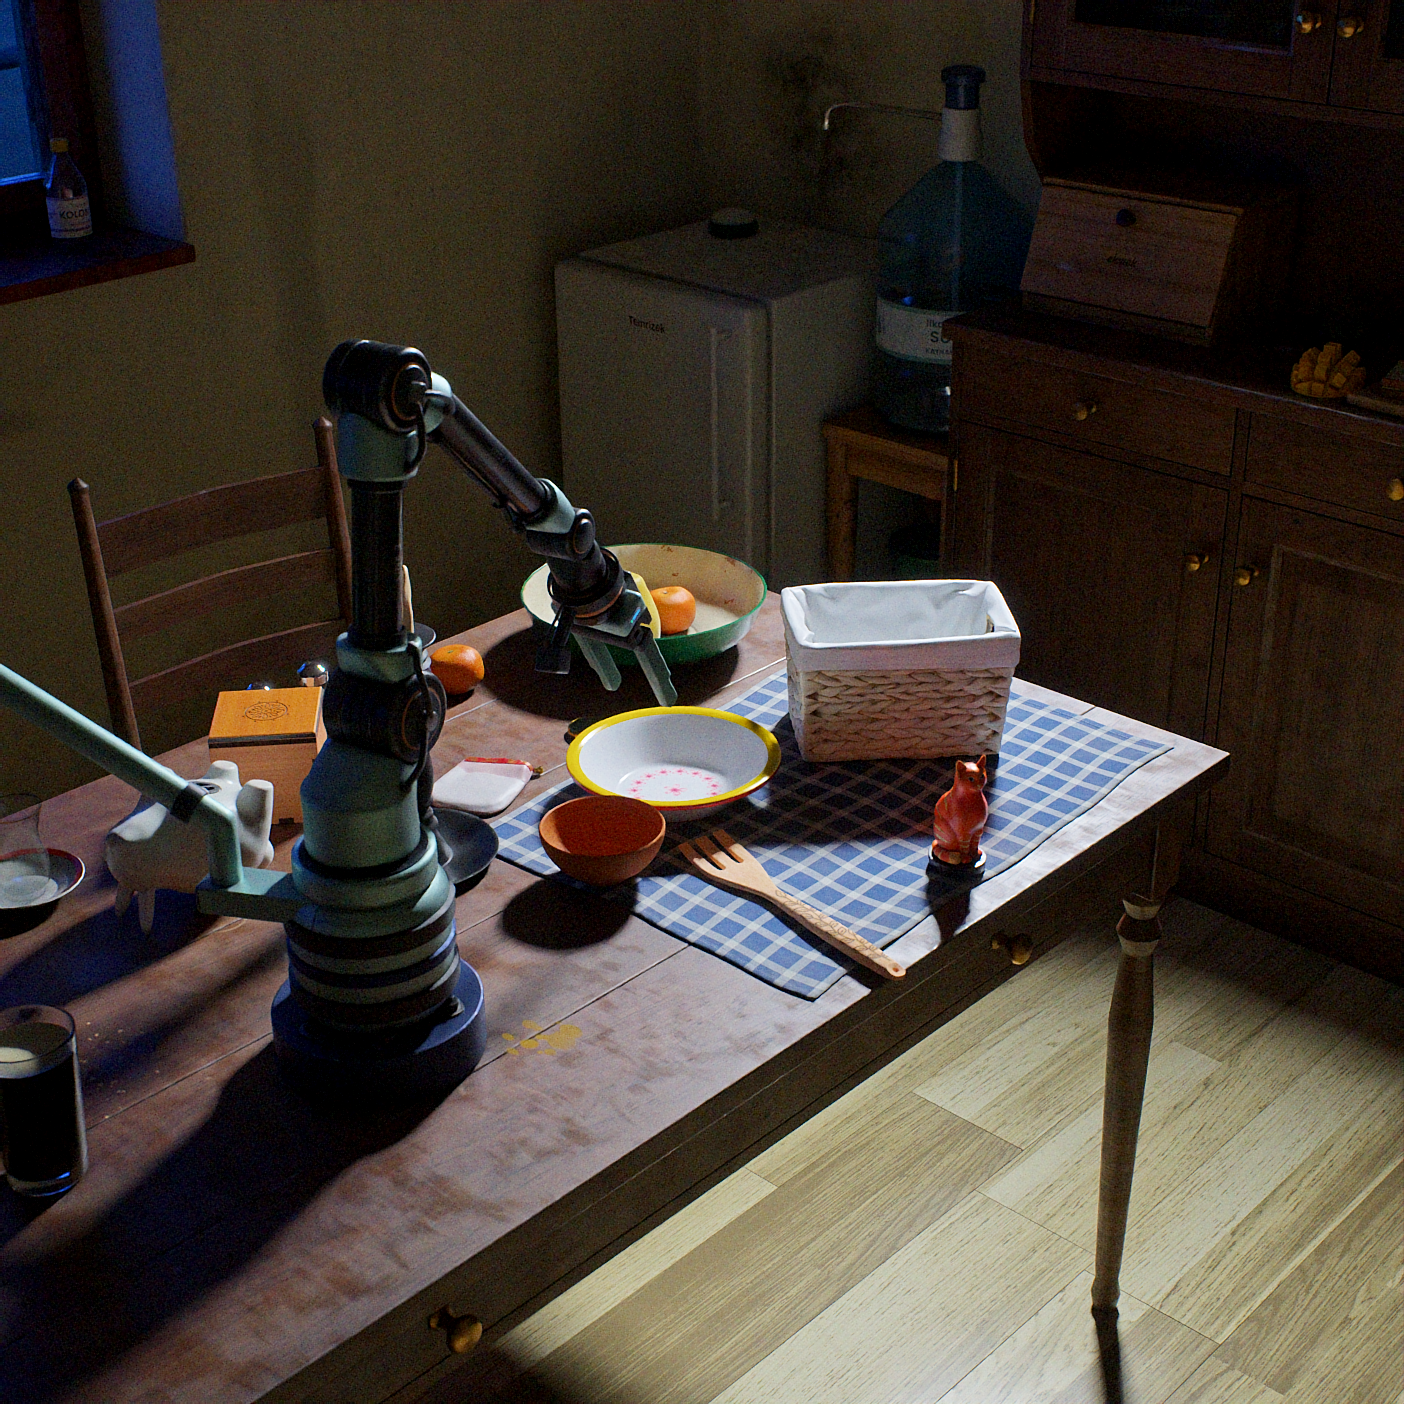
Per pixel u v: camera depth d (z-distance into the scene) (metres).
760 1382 2.446
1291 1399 2.415
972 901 1.966
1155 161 3.432
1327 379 2.963
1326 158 3.227
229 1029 1.791
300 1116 1.681
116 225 3.438
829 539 3.787
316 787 1.636
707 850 2.033
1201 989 3.165
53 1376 1.426
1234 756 3.232
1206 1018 3.097
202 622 3.586
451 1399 2.426
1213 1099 2.922
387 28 3.506
